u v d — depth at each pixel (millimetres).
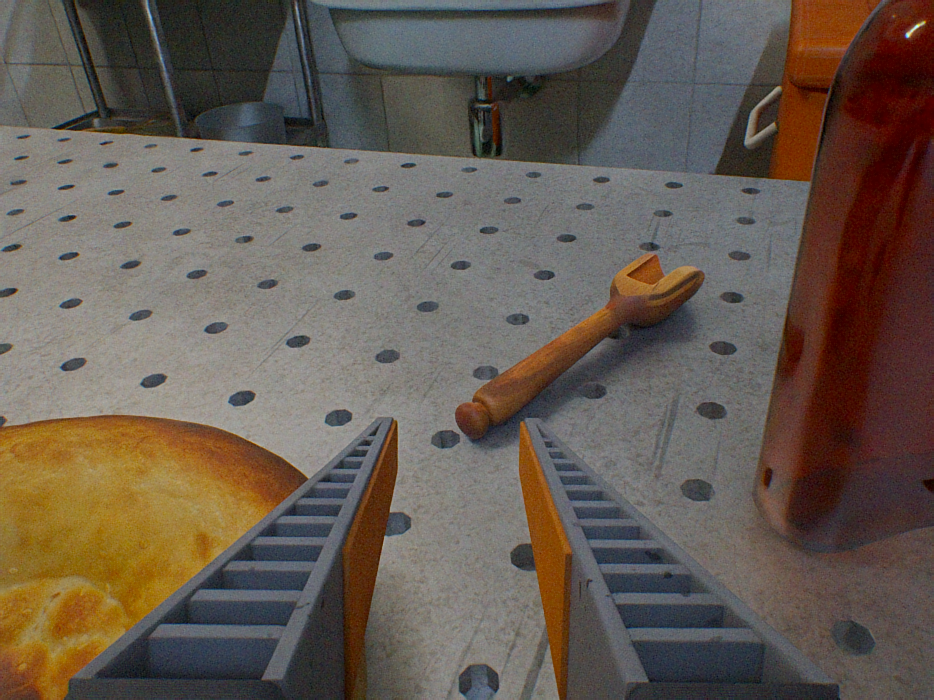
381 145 1593
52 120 1876
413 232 498
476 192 548
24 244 521
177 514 236
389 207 535
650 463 301
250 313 422
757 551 261
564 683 108
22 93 1864
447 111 1501
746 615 85
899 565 253
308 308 422
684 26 1272
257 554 105
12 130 762
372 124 1574
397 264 460
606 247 462
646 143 1398
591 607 90
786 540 264
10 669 226
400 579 261
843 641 243
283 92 1607
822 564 255
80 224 545
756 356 357
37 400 364
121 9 1639
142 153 673
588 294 416
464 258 461
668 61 1310
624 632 80
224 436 264
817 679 72
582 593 96
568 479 138
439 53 1056
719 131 1342
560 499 124
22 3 1720
